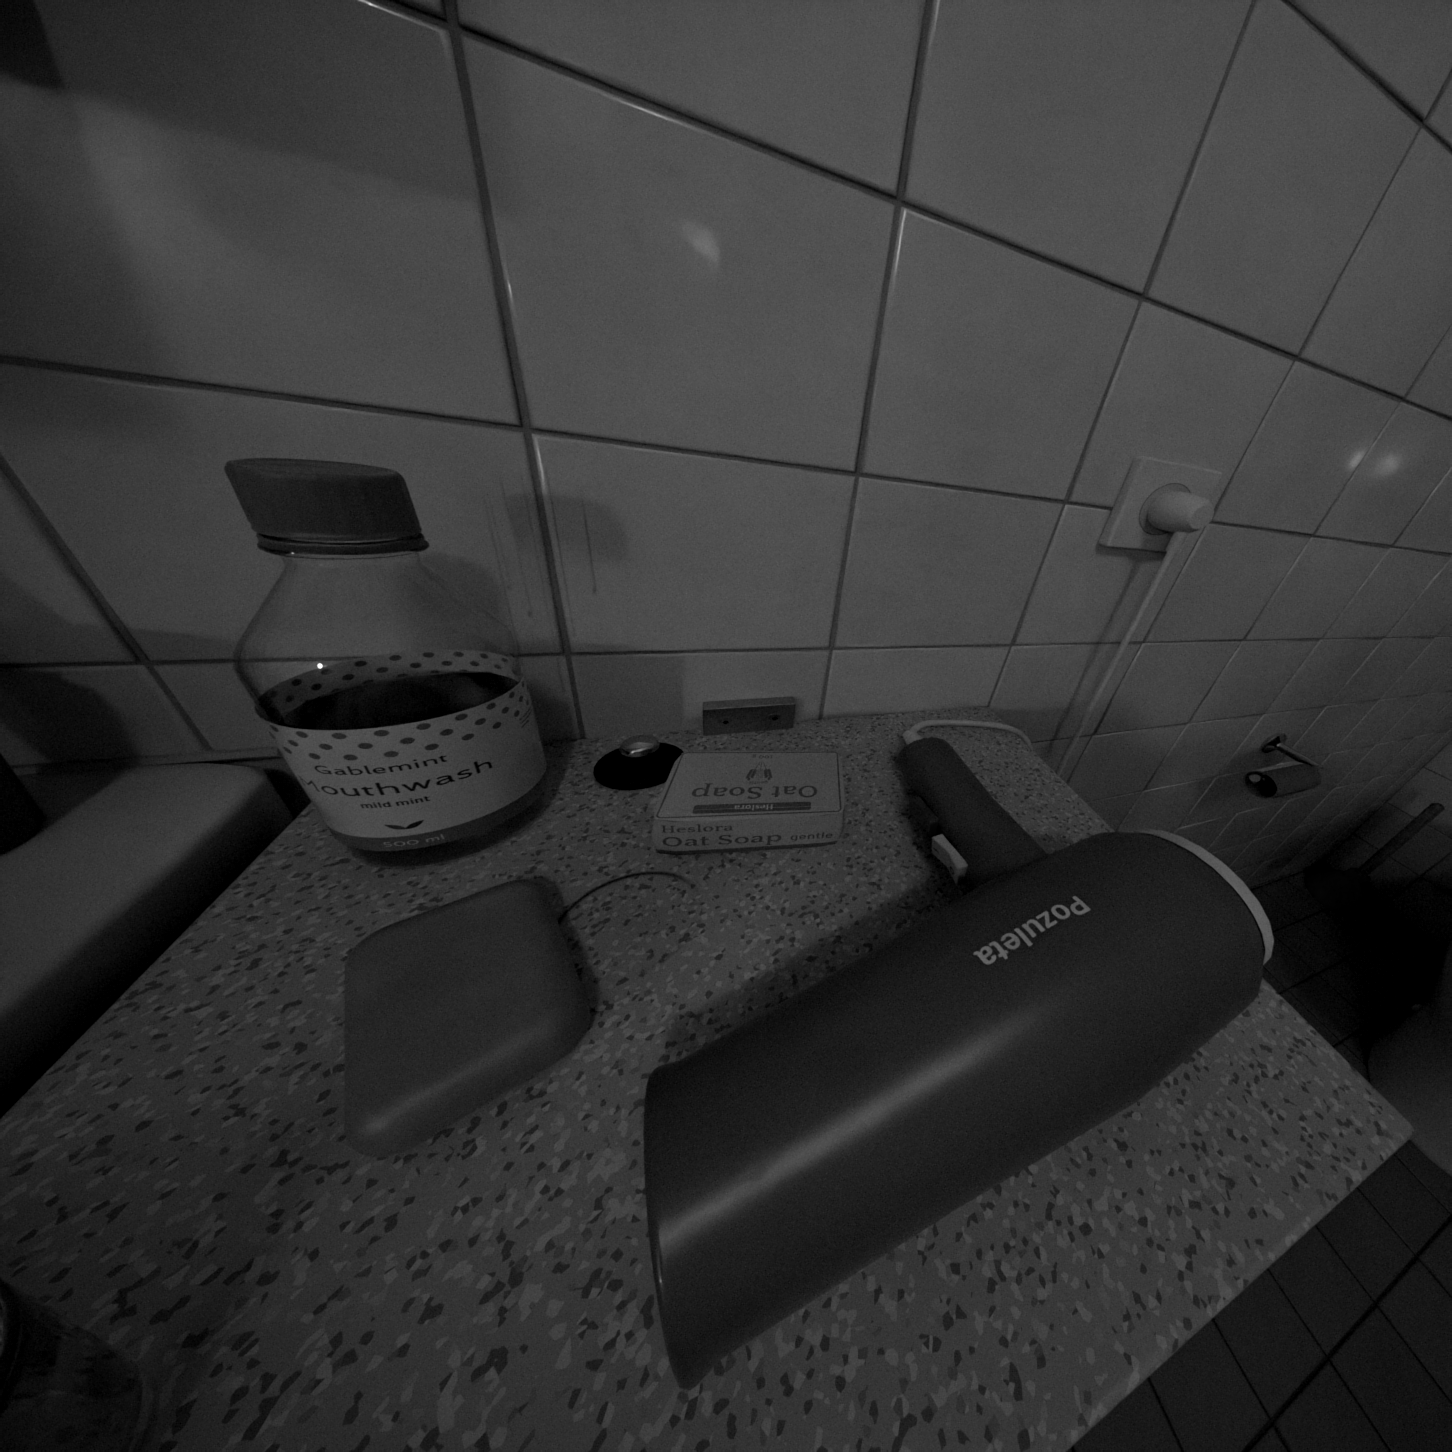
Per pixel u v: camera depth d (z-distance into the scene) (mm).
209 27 146
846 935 222
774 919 224
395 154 170
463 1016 153
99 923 175
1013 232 250
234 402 188
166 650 222
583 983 187
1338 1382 547
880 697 400
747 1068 129
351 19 153
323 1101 147
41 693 215
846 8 189
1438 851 1152
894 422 282
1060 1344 126
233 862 224
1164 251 283
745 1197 108
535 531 248
